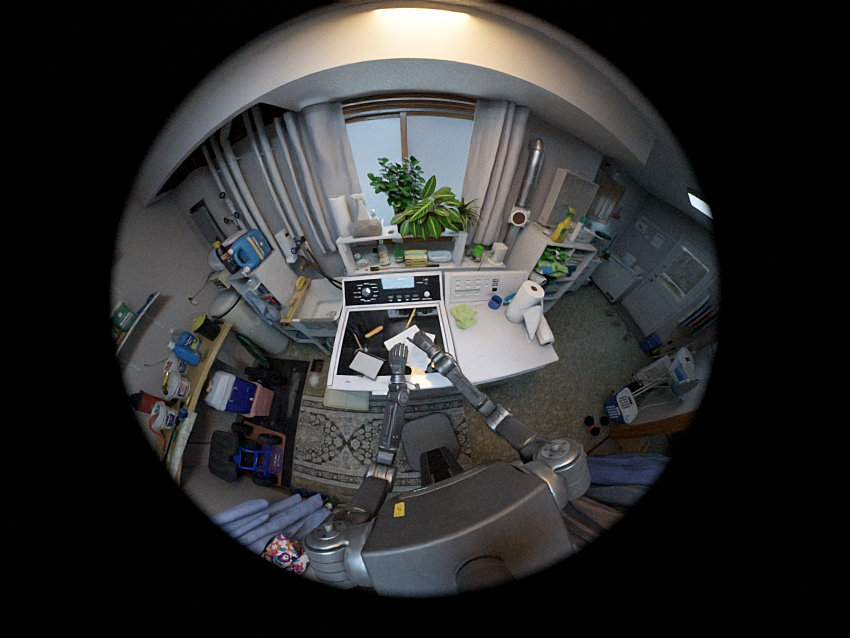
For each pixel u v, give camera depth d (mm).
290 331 1546
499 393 1331
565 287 1315
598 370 1264
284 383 1313
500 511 76
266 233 939
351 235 987
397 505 139
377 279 975
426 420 1031
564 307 2056
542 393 1253
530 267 1058
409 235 960
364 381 658
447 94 484
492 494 112
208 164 390
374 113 589
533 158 657
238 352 1184
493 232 1130
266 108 350
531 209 1064
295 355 1612
